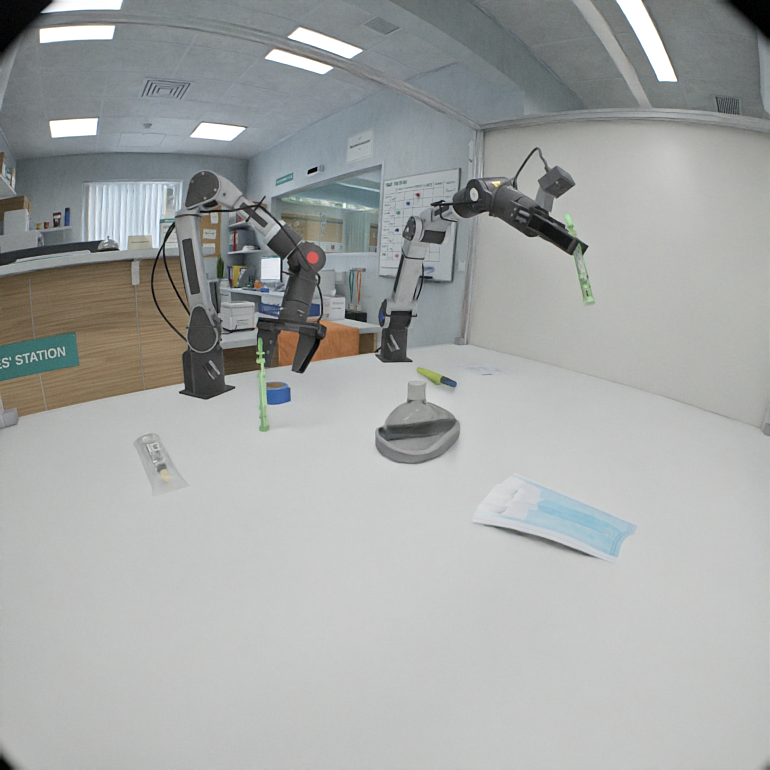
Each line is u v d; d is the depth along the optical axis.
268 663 0.226
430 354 1.217
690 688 0.185
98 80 1.860
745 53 0.957
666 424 0.731
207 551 0.327
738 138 0.594
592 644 0.244
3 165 1.777
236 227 5.382
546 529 0.374
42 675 0.157
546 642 0.252
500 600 0.297
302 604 0.283
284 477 0.470
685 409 0.848
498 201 0.568
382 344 1.122
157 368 1.313
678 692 0.185
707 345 0.828
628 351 1.009
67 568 0.263
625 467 0.536
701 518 0.396
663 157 0.779
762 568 0.288
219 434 0.571
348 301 3.825
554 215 1.081
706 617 0.247
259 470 0.480
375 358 1.117
